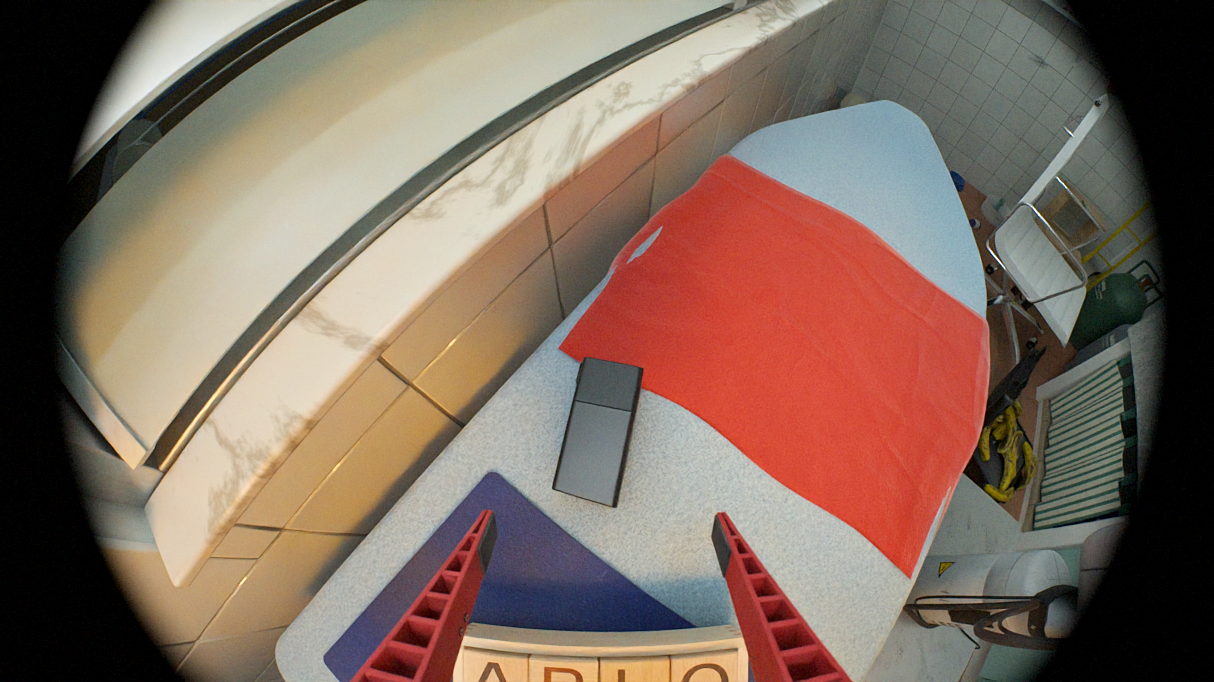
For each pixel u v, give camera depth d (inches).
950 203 16.85
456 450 11.05
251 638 8.24
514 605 8.89
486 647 7.19
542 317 15.10
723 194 15.98
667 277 13.97
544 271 13.24
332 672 7.29
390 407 10.13
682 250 14.55
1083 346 48.05
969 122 62.18
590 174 11.99
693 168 19.24
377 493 11.66
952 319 13.28
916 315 13.36
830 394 11.90
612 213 14.87
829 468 10.74
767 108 24.31
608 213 14.60
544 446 11.20
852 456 10.88
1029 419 43.98
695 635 7.90
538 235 11.67
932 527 9.56
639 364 12.40
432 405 11.93
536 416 11.62
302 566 9.57
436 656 3.31
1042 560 7.91
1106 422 27.22
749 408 11.72
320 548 10.09
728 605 9.00
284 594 9.21
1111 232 46.78
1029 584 7.61
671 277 13.97
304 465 8.00
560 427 11.47
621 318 13.15
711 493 10.56
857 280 14.09
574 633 8.34
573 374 12.27
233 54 57.67
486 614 8.72
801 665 3.30
